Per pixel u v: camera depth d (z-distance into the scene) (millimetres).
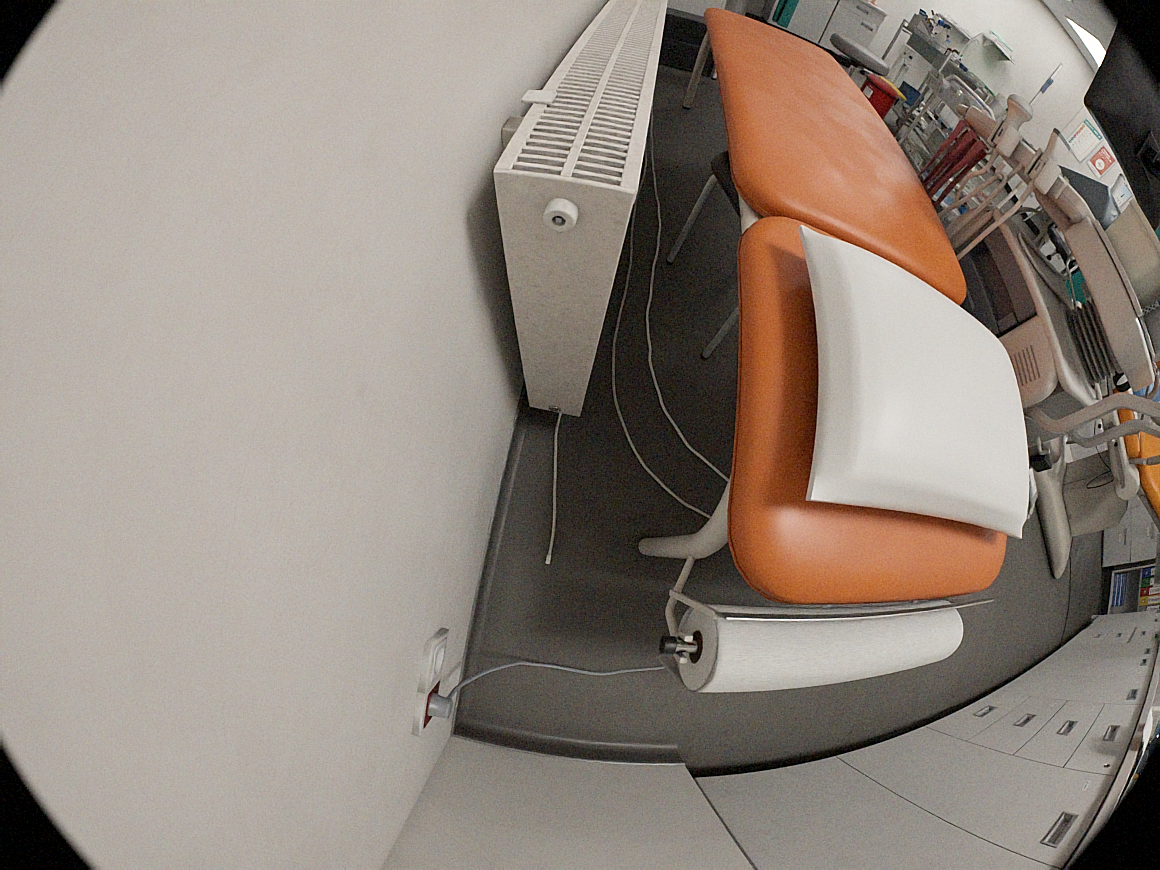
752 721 681
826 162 480
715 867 260
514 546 784
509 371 636
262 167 82
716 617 326
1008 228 362
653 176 1133
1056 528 773
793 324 366
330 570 182
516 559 776
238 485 108
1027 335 354
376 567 246
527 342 486
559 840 331
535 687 693
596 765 576
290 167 95
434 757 461
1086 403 274
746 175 461
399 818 274
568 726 668
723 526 424
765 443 331
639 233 1054
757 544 306
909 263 445
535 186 241
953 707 649
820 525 305
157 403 66
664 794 477
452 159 225
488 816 362
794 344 359
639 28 355
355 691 209
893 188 496
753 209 486
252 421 113
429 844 263
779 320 368
